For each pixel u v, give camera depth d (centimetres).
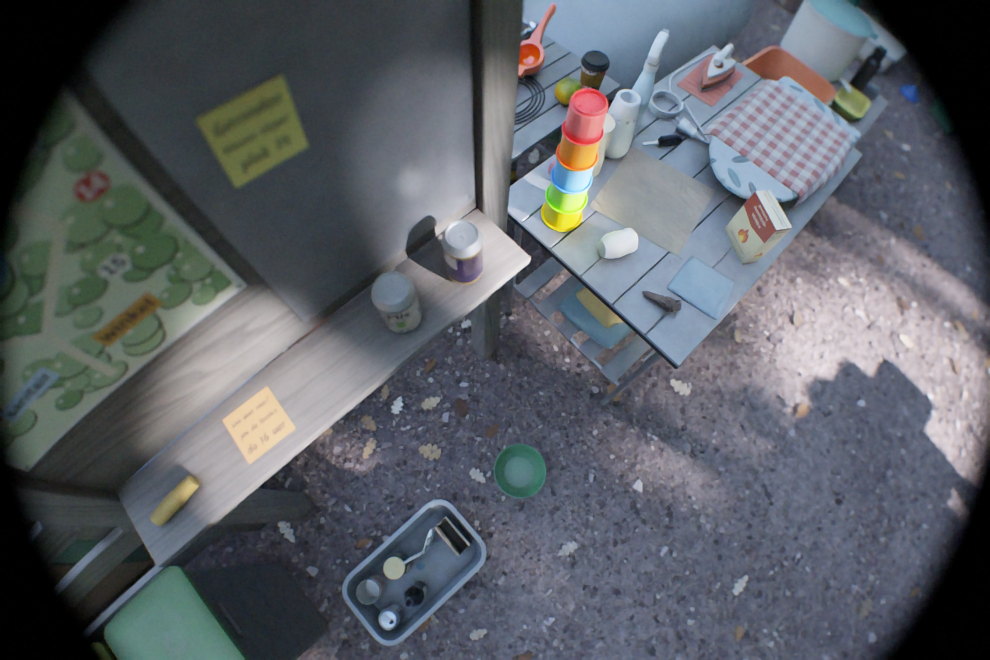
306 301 66.6
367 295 76.9
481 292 77.6
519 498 145.8
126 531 79.6
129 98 29.8
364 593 137.2
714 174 114.1
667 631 137.7
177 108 33.5
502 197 84.2
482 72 55.6
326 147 48.5
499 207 86.3
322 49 39.2
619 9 151.2
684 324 98.3
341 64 41.9
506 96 62.3
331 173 51.9
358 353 73.1
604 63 117.3
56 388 42.3
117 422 54.4
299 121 43.3
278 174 46.4
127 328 45.2
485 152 69.3
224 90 35.4
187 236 43.3
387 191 61.7
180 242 43.1
